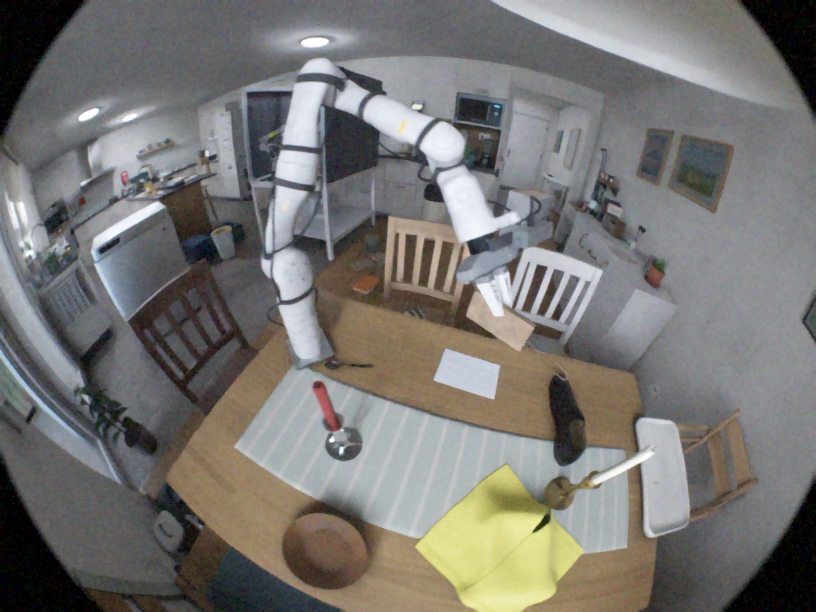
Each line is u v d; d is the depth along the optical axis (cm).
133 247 101.8
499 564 27.5
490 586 23.6
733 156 39.4
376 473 46.4
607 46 14.1
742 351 40.6
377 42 189.3
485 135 286.8
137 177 205.3
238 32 97.8
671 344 94.8
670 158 98.8
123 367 110.5
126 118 154.4
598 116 214.6
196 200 227.4
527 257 105.7
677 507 26.3
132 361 117.9
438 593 25.4
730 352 48.3
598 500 37.9
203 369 133.2
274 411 54.3
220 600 19.1
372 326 81.8
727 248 55.8
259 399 56.2
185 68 121.5
